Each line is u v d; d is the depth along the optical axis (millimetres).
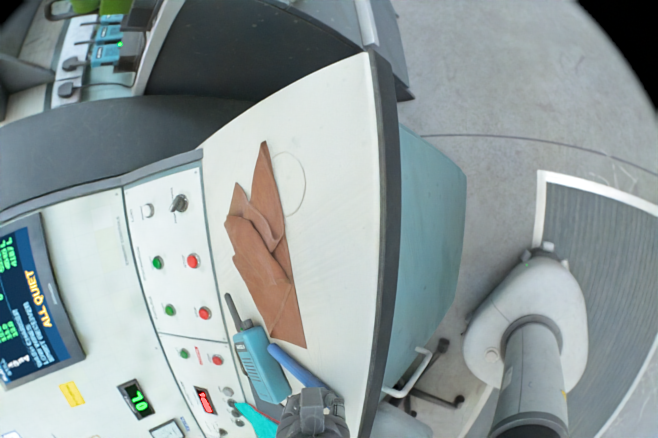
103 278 399
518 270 433
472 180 603
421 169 268
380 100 122
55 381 328
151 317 502
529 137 394
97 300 396
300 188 201
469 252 693
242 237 263
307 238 214
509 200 528
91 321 392
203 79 458
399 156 152
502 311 455
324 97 148
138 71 320
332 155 164
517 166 466
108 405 436
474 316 554
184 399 606
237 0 186
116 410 453
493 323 480
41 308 286
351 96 132
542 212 448
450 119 570
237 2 192
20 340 249
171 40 253
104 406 428
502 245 592
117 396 454
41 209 264
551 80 230
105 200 363
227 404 561
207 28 249
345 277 194
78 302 364
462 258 719
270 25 275
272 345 307
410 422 559
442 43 432
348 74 125
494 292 514
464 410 828
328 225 191
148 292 470
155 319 498
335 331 223
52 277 299
